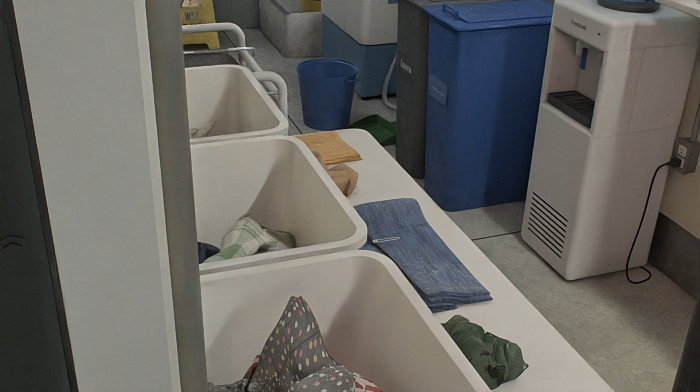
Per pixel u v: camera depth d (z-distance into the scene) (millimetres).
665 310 2560
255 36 5056
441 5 2979
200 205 1343
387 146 3623
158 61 352
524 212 2850
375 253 1036
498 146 3017
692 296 2634
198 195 1335
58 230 293
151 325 326
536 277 2708
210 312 985
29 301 364
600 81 2348
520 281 2683
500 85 2888
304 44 4677
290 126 3794
